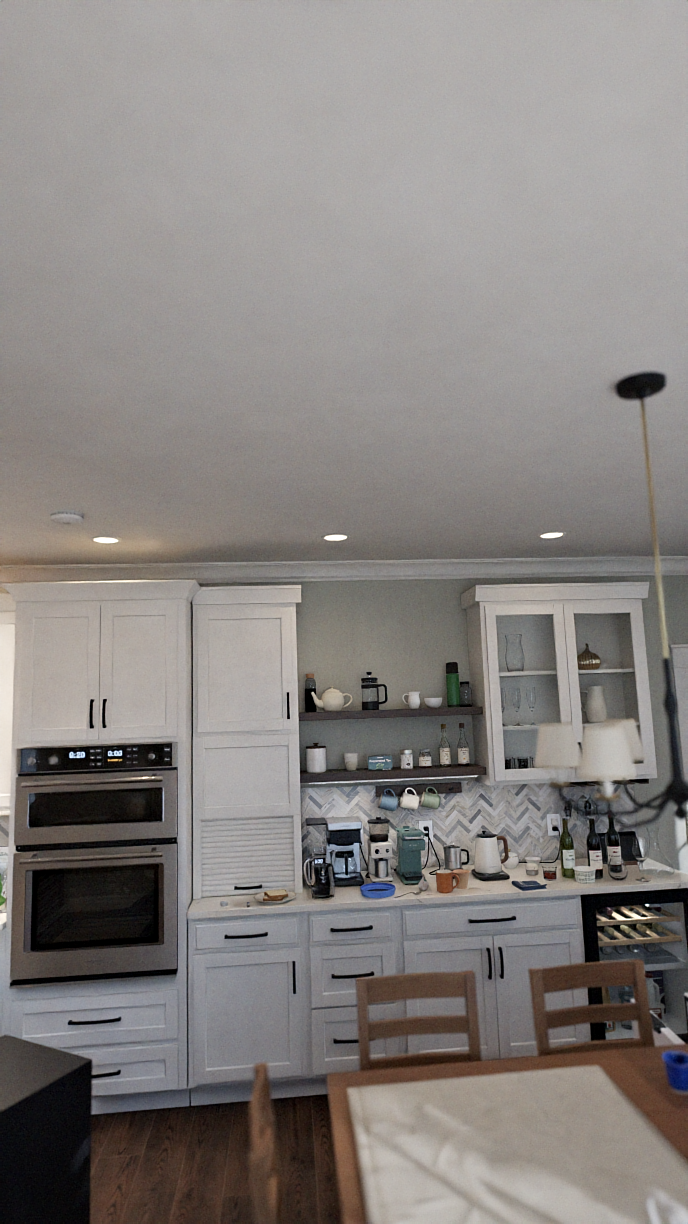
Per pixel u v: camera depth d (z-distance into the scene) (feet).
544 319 5.392
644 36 3.112
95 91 3.291
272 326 5.359
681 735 14.357
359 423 7.247
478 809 13.809
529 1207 5.027
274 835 12.157
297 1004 11.100
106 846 11.215
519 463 8.632
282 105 3.403
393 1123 6.082
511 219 4.262
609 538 12.841
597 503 10.516
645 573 14.783
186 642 11.853
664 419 7.418
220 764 12.191
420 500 10.049
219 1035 10.961
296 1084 11.234
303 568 14.028
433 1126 6.032
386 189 3.979
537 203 4.133
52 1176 7.564
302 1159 9.643
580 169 3.879
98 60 3.136
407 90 3.343
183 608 11.845
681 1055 6.651
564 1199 5.095
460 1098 6.446
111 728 11.412
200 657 12.378
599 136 3.656
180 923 11.167
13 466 8.139
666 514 11.288
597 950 11.641
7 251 4.395
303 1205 8.749
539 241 4.475
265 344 5.619
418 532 11.906
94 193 3.933
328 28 3.025
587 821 13.973
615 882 11.981
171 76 3.227
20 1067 8.007
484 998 11.382
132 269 4.615
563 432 7.681
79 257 4.477
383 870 12.579
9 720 12.262
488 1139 5.826
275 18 2.973
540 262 4.690
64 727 11.374
